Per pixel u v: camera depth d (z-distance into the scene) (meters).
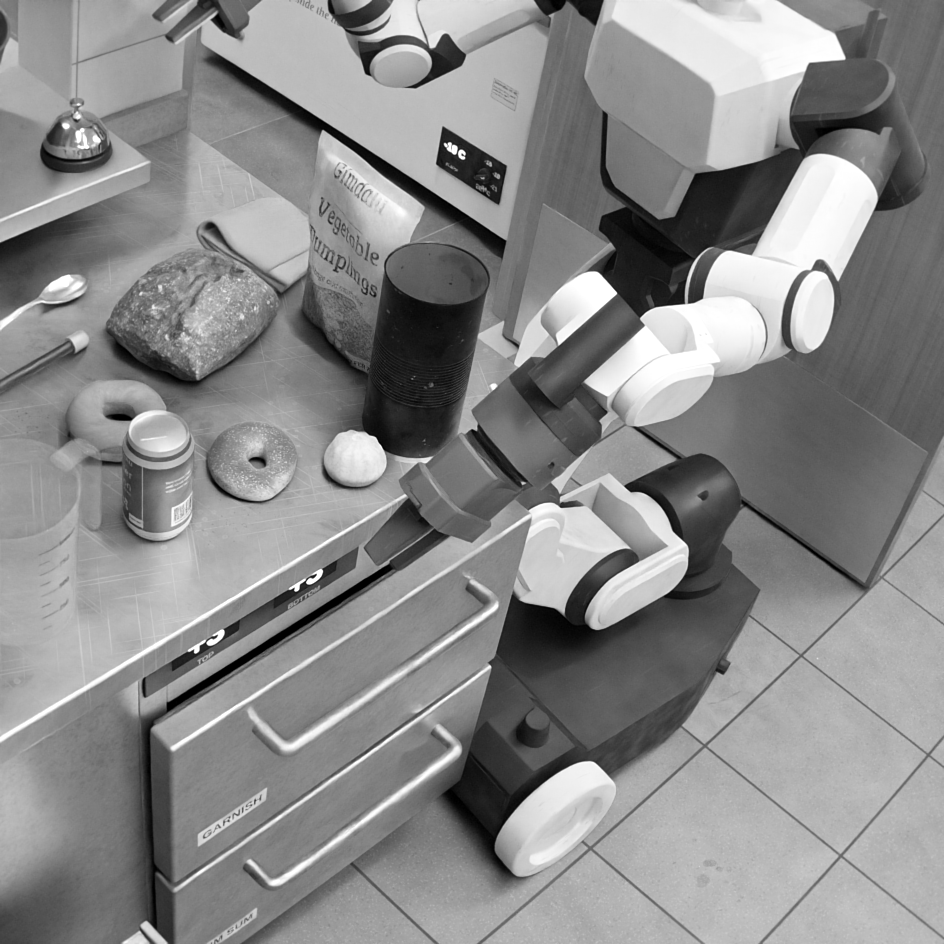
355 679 1.558
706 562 2.326
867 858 2.196
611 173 1.683
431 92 3.161
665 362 1.131
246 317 1.487
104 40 1.683
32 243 1.622
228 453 1.380
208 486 1.380
